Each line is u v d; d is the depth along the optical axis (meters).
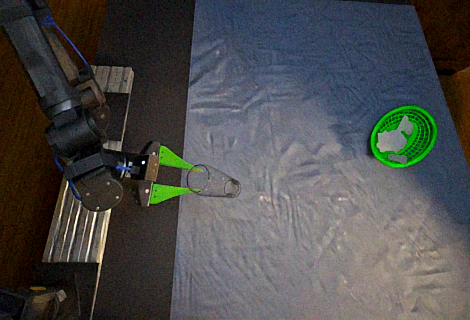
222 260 0.711
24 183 1.521
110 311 0.653
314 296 0.693
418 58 1.017
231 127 0.858
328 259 0.729
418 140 0.871
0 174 1.531
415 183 0.827
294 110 0.896
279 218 0.761
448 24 1.461
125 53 0.938
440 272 0.736
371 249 0.746
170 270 0.694
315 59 0.982
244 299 0.680
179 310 0.662
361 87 0.949
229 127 0.857
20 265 1.370
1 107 1.684
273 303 0.681
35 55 0.458
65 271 0.640
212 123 0.859
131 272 0.687
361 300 0.697
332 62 0.982
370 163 0.843
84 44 1.904
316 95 0.924
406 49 1.029
